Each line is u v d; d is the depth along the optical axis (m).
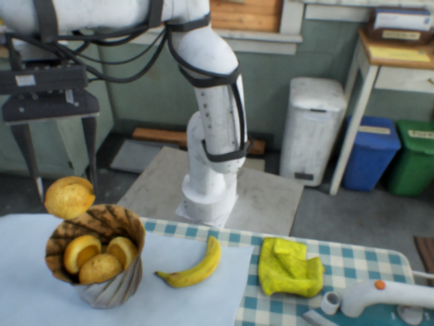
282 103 2.189
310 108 1.779
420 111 2.079
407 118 2.122
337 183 2.052
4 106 0.497
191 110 2.331
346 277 0.733
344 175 2.123
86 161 2.136
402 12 1.682
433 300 0.549
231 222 0.890
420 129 1.989
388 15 1.640
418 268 1.757
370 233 1.915
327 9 1.774
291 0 1.770
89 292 0.590
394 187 2.091
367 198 2.107
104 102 2.286
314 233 1.912
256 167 2.288
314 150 1.960
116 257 0.653
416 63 1.514
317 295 0.703
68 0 0.434
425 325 0.590
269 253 0.770
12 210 2.016
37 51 0.472
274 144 2.408
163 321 0.661
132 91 2.305
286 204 0.936
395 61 1.525
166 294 0.701
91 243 0.641
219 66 0.528
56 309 0.677
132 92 2.310
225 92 0.555
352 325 0.613
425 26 1.638
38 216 0.845
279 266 0.746
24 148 0.515
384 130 1.975
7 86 0.434
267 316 0.671
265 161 2.349
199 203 0.838
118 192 2.128
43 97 0.504
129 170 2.206
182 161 1.061
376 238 1.890
